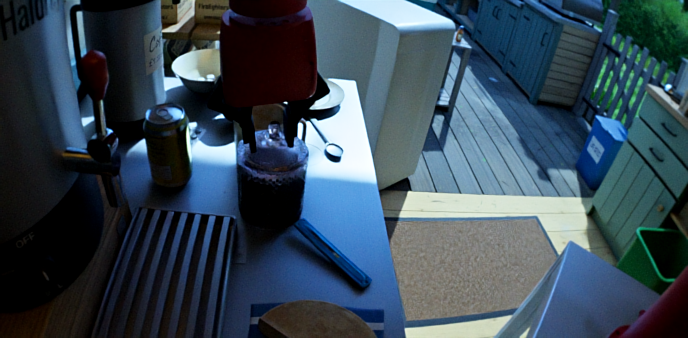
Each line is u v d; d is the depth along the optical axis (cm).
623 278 52.0
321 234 50.4
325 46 178.0
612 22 262.4
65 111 25.5
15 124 19.6
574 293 49.5
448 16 523.5
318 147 68.1
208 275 43.6
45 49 21.2
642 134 157.7
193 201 53.6
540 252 174.8
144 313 35.9
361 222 54.9
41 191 23.3
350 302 43.9
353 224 54.4
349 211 56.4
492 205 201.5
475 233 182.1
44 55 21.2
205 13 88.6
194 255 45.6
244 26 34.2
